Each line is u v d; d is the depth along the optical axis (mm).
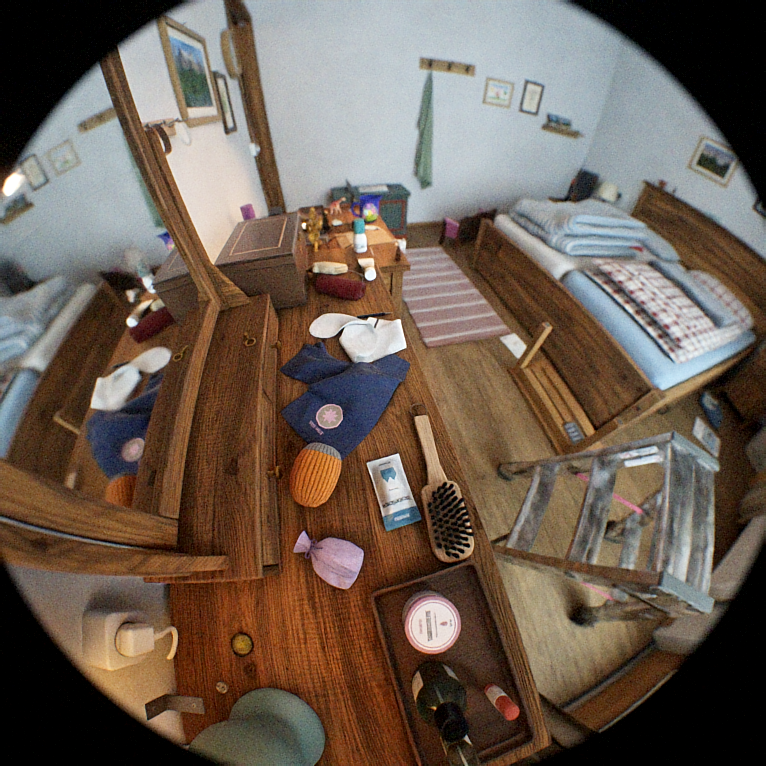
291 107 1723
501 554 764
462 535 326
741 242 1090
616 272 1182
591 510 618
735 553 612
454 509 348
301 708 193
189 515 277
